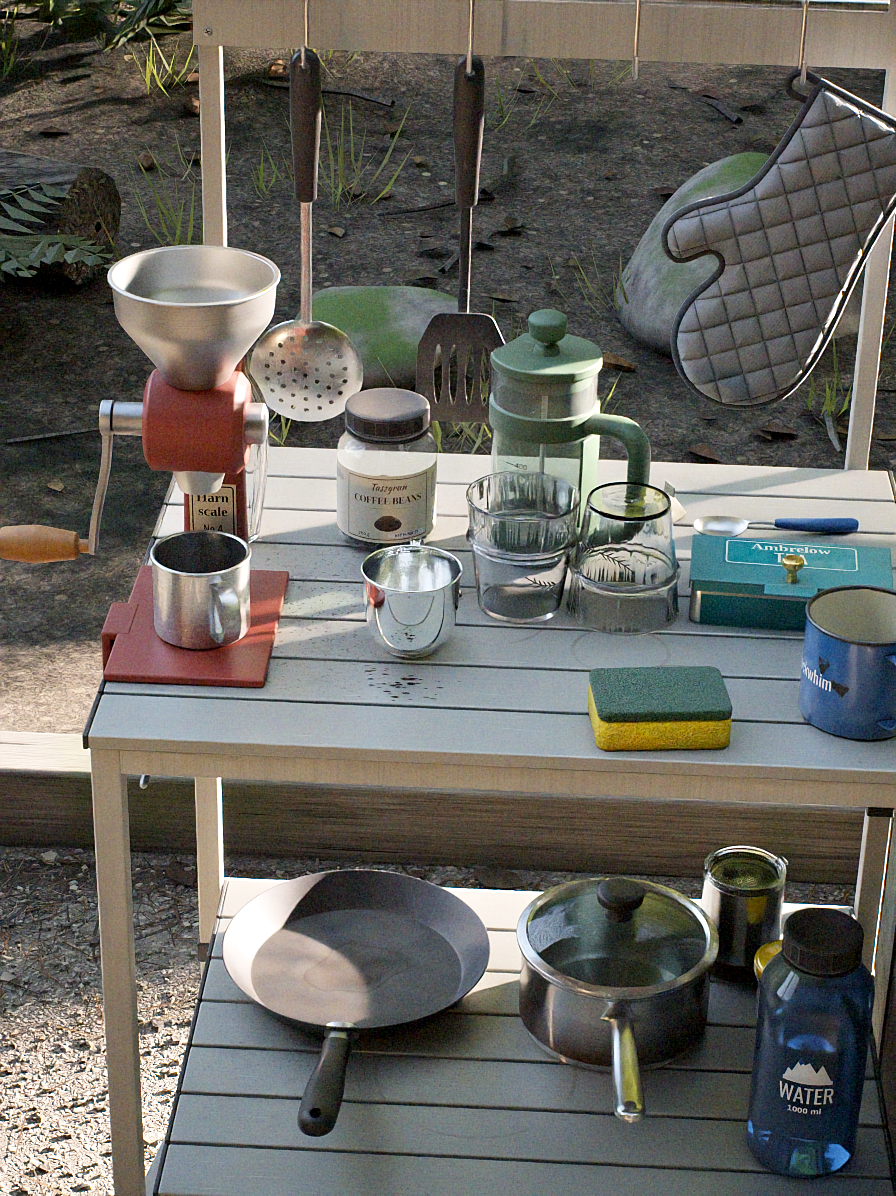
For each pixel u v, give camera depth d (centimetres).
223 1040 215.6
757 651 188.2
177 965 291.7
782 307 203.4
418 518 200.3
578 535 199.0
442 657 186.3
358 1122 206.4
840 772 173.7
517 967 225.9
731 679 184.3
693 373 206.7
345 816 308.6
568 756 174.3
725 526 205.9
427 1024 218.2
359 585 196.3
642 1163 202.8
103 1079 273.0
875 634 182.0
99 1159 261.5
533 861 310.3
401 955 226.3
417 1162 202.2
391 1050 214.9
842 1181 201.3
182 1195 198.4
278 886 230.7
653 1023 210.5
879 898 235.1
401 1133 205.3
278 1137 204.6
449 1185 199.9
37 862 309.3
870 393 214.5
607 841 308.4
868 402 214.9
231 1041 215.5
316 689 181.7
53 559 183.5
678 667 179.2
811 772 173.8
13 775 308.4
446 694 181.5
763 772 174.0
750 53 200.8
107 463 181.9
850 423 216.8
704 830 307.0
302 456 217.5
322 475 214.1
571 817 307.1
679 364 207.2
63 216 449.0
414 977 223.4
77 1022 281.8
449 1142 204.5
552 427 193.4
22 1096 270.2
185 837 311.3
